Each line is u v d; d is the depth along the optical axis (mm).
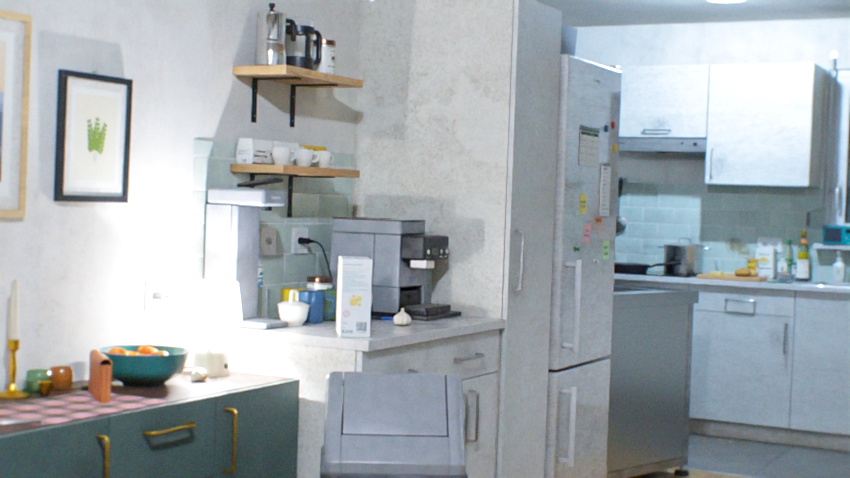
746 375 7285
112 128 3497
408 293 4343
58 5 3319
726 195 7924
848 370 7029
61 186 3330
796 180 7390
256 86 4100
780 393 7198
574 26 8333
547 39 4610
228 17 3963
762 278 7357
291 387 3601
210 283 3714
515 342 4479
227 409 3322
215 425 3297
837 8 7234
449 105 4493
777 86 7433
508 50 4388
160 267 3729
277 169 3917
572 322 4876
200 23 3842
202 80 3863
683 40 8041
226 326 3586
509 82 4387
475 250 4453
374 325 4012
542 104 4596
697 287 7408
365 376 3294
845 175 7603
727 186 7921
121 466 2981
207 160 3896
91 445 2888
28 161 3251
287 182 4285
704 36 7980
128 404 3080
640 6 7411
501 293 4410
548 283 4724
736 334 7308
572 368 4920
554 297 4760
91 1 3426
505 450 4444
